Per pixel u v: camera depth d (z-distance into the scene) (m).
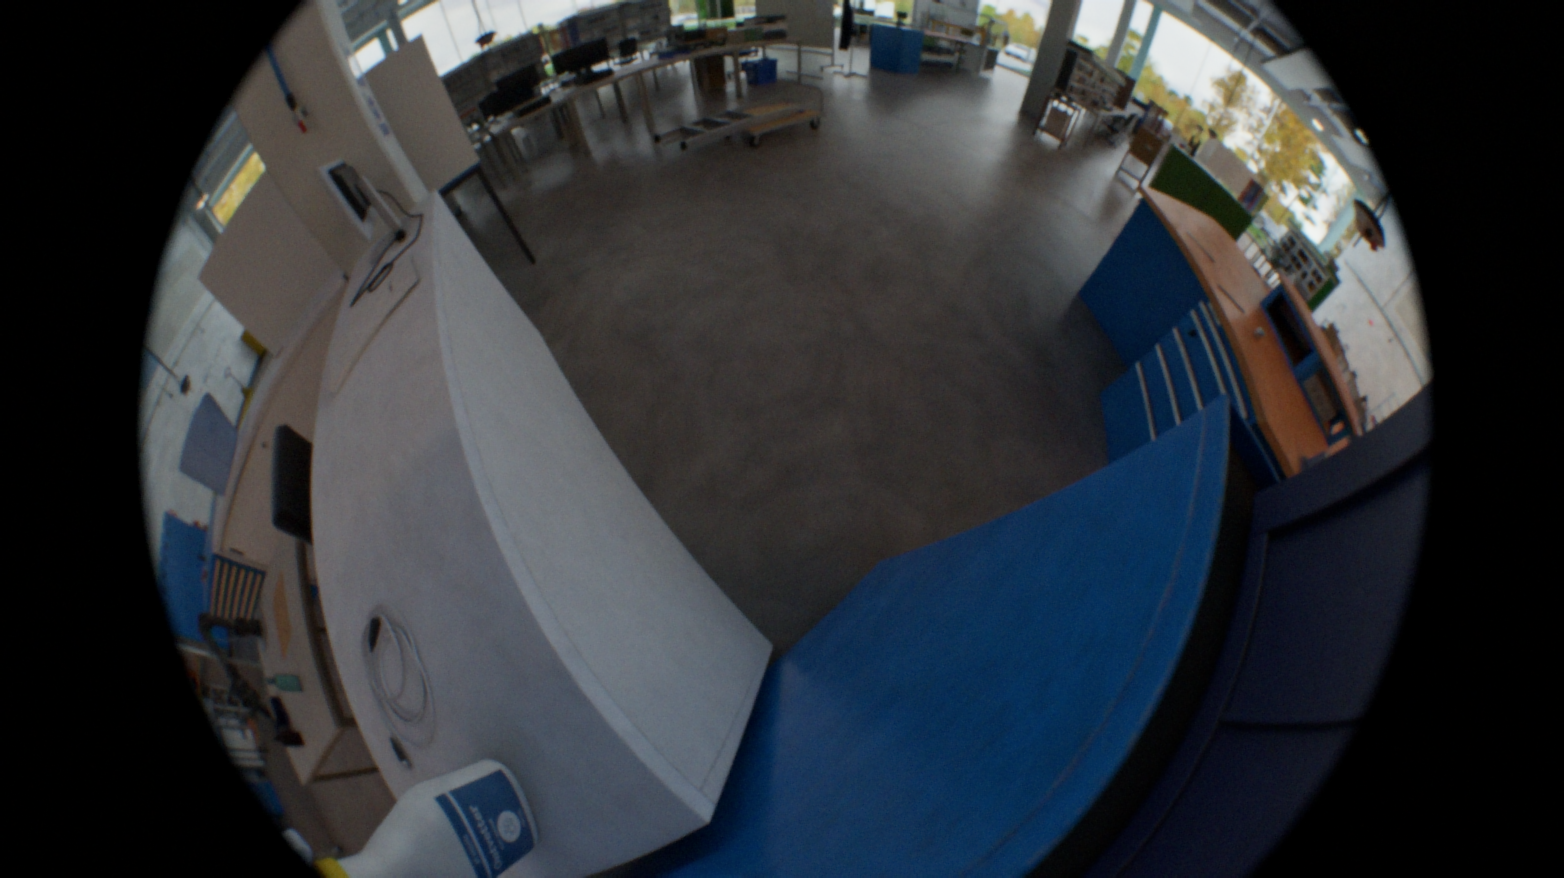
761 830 0.164
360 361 0.384
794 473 1.331
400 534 0.257
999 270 1.827
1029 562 0.254
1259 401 0.459
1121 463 0.214
